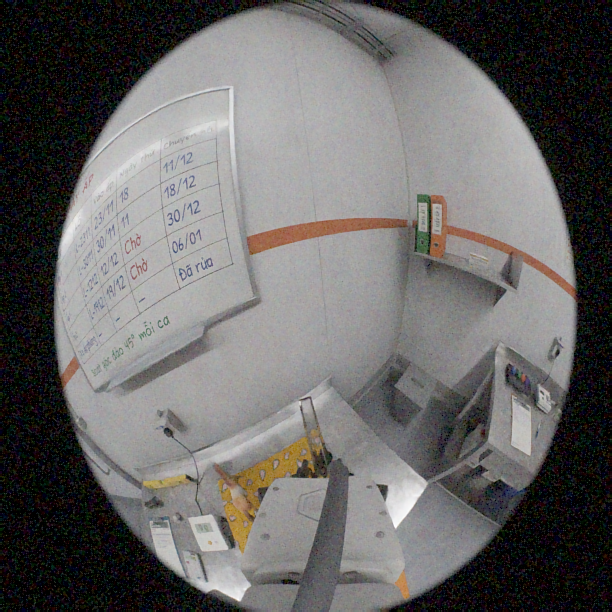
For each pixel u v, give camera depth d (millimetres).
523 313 274
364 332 979
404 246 1008
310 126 380
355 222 655
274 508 57
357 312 864
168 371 352
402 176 777
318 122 385
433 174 622
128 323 213
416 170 716
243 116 249
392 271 984
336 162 498
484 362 616
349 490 77
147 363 252
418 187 771
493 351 537
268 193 412
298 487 84
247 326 513
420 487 276
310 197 498
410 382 1047
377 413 1303
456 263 556
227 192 328
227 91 157
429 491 515
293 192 457
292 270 554
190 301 356
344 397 1126
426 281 1004
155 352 298
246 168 340
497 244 394
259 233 441
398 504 259
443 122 327
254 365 574
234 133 265
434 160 559
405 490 294
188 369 406
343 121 430
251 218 411
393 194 767
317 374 824
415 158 671
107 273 122
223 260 389
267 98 249
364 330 971
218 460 450
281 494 73
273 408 709
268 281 513
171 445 374
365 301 880
